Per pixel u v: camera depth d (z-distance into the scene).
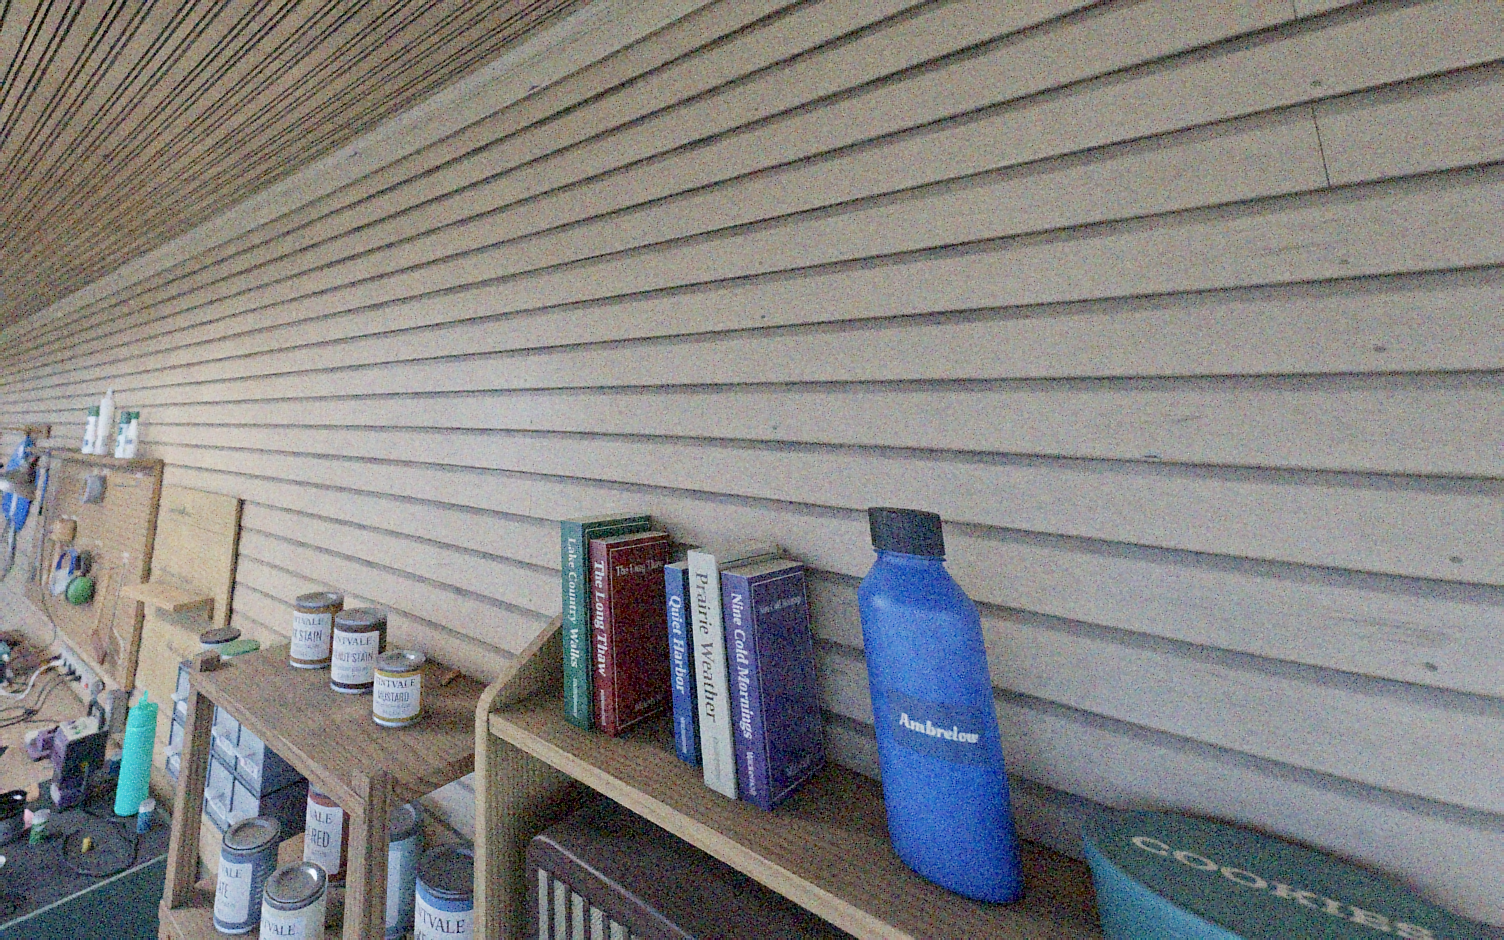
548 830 0.771
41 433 3.826
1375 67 0.544
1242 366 0.567
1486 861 0.471
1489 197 0.503
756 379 0.836
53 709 2.561
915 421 0.716
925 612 0.575
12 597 3.806
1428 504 0.505
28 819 1.849
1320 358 0.542
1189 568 0.578
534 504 1.081
